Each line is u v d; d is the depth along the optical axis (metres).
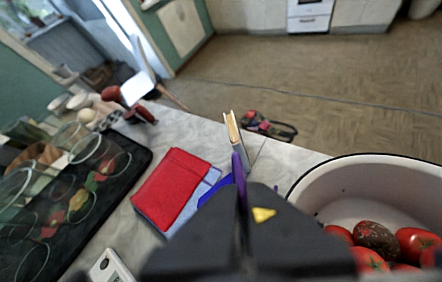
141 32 1.866
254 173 0.349
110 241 0.352
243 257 0.272
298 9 1.862
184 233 0.082
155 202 0.355
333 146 1.184
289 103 1.527
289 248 0.056
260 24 2.236
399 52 1.508
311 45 1.936
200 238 0.076
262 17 2.150
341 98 1.399
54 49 2.578
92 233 0.365
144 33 1.886
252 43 2.348
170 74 2.343
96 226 0.368
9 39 1.154
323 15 1.797
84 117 0.823
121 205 0.396
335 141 1.201
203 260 0.056
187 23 2.311
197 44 2.602
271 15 2.077
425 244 0.193
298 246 0.056
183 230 0.084
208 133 0.451
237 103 1.723
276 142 0.377
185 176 0.371
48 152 0.726
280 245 0.058
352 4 1.630
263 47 2.205
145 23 1.873
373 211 0.256
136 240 0.338
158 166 0.426
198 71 2.323
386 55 1.530
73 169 0.520
